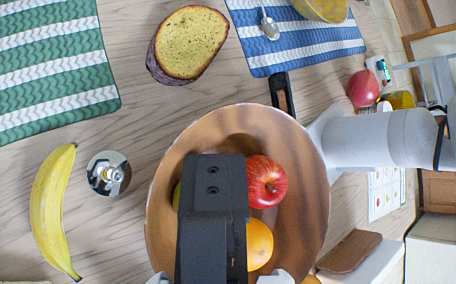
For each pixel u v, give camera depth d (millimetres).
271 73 479
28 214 323
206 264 76
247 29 459
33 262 323
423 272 1868
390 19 2062
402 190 679
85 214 356
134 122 384
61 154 317
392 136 376
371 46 629
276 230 456
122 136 377
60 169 315
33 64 322
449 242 1627
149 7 390
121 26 373
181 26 392
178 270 107
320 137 512
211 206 128
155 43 375
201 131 357
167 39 383
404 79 2091
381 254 473
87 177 349
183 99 413
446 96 1608
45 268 330
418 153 340
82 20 348
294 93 502
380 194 623
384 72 606
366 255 474
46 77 331
